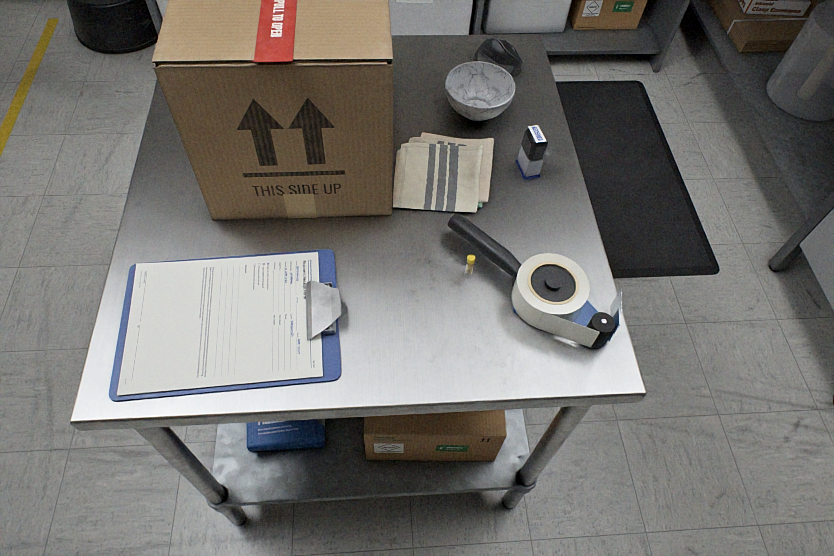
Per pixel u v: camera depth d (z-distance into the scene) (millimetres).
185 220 998
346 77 779
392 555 1519
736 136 2413
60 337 1817
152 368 845
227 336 877
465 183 1048
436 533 1552
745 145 2386
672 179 2257
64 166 2193
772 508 1618
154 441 972
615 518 1589
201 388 835
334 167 915
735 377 1827
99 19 2436
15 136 2266
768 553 1555
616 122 2418
